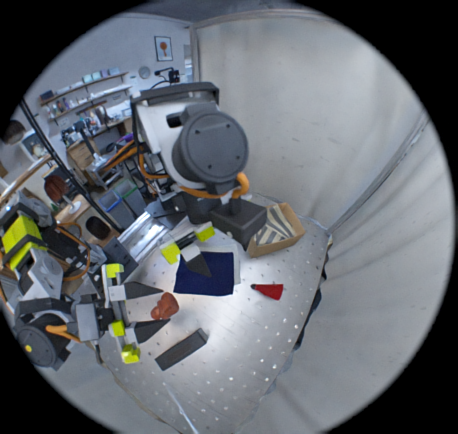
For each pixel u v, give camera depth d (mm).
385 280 181
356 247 334
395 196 211
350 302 255
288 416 125
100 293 367
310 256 511
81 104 1234
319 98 273
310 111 322
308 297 417
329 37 117
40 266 99
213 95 109
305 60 207
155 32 1209
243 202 147
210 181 93
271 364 295
